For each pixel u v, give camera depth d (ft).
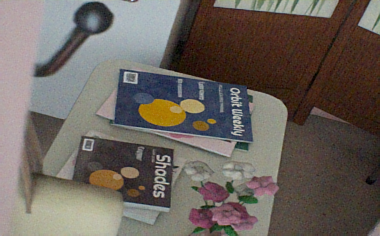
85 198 2.296
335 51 6.828
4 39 0.608
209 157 4.784
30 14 0.639
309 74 7.074
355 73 6.878
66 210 2.289
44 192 2.285
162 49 5.814
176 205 4.380
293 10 6.475
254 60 6.876
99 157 4.448
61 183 2.320
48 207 2.288
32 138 2.209
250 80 7.070
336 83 7.049
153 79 5.267
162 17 5.598
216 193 3.598
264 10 6.436
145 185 4.334
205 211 3.589
